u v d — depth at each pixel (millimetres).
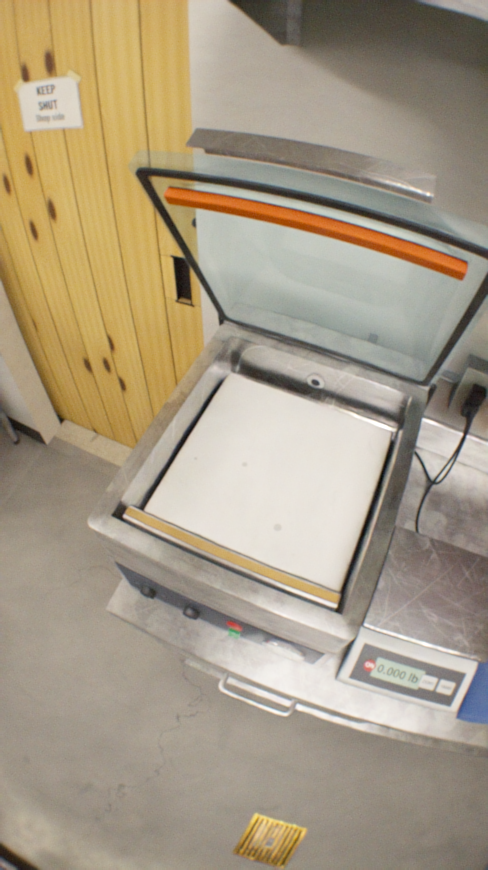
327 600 523
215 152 357
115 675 1474
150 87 753
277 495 673
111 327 1440
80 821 1098
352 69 487
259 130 625
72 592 1659
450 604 688
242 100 591
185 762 1288
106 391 1761
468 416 783
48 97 829
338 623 495
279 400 776
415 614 681
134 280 1234
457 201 581
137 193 995
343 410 788
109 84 769
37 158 999
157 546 551
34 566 1712
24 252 1323
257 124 618
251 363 800
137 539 555
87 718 1363
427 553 745
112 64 724
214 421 750
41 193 1097
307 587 533
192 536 572
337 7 411
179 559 542
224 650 739
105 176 984
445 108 475
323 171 334
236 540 631
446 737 622
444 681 640
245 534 636
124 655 1523
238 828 1130
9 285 1497
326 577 599
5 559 1719
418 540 760
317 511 657
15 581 1666
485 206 563
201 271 596
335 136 586
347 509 659
